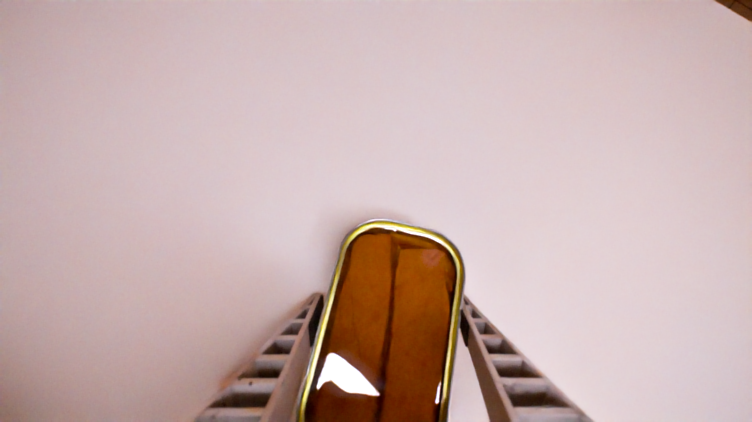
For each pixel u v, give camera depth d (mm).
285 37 220
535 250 186
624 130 221
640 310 180
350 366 135
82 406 142
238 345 155
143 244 166
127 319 154
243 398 102
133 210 172
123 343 151
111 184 175
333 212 182
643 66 243
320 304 150
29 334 149
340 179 189
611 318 177
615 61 242
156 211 173
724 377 172
